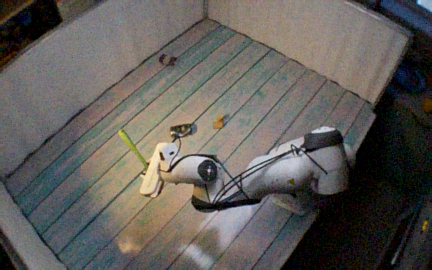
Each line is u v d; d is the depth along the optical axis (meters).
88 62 1.556
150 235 1.318
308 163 0.787
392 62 1.431
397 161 2.069
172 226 1.341
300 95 1.746
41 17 1.453
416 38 1.875
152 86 1.795
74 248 1.276
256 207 1.385
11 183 1.448
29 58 1.240
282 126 1.628
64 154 1.547
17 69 1.211
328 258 2.050
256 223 1.344
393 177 2.201
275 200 1.391
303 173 0.766
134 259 1.257
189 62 1.901
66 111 1.622
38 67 1.312
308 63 1.839
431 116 1.610
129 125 1.643
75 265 1.233
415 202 1.846
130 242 1.299
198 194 0.989
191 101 1.728
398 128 1.879
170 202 1.403
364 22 1.392
